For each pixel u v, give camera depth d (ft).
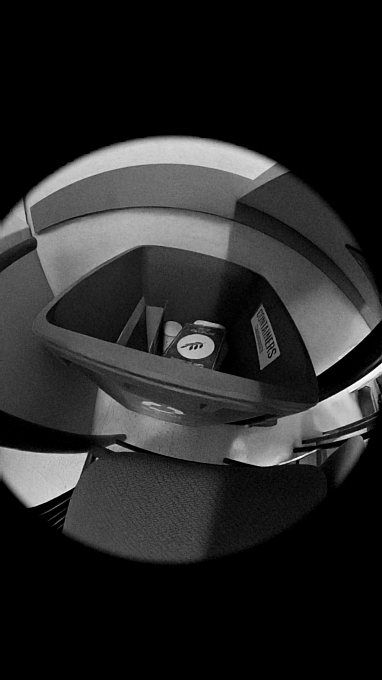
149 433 1.641
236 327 1.408
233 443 1.632
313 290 0.954
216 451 1.558
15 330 0.466
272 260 0.934
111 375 0.401
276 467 0.381
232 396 0.322
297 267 0.866
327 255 0.548
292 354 0.532
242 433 1.727
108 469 0.345
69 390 1.109
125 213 0.837
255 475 0.345
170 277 1.288
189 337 1.281
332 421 1.735
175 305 1.553
